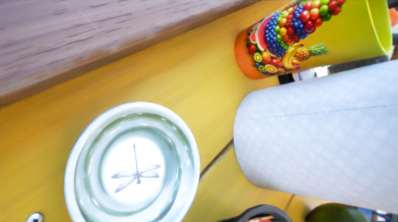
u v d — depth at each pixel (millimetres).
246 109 236
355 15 159
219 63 237
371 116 145
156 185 165
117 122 147
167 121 167
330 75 197
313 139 172
